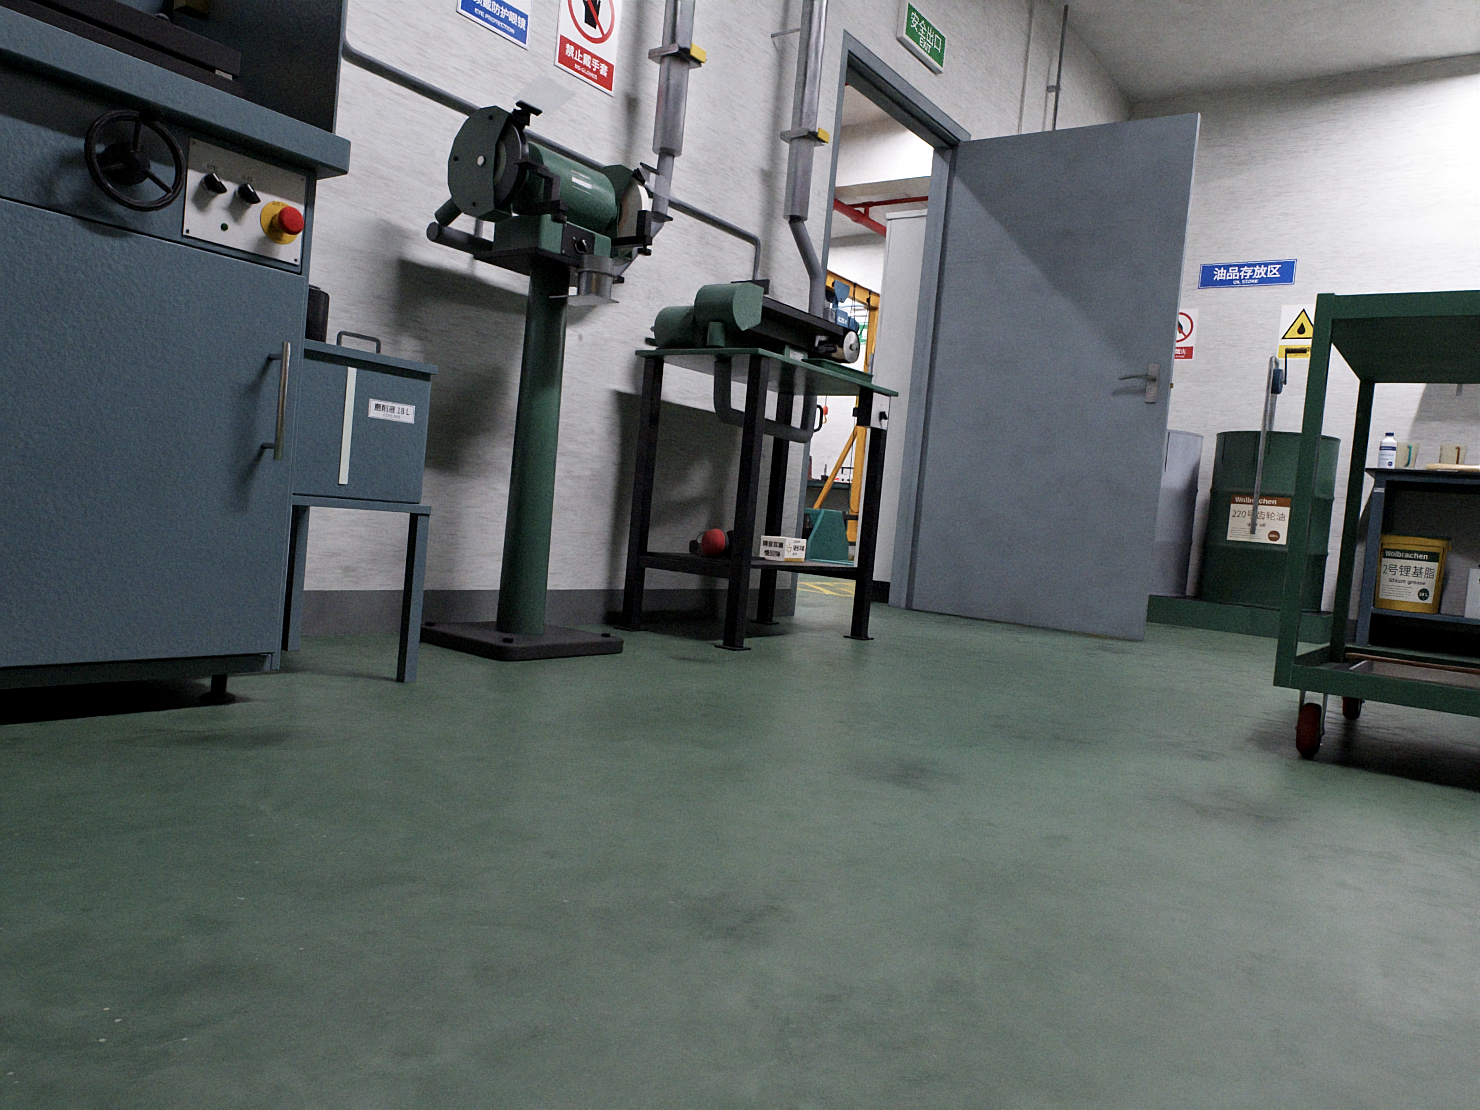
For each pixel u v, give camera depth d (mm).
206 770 1229
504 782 1296
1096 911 1035
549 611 2894
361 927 839
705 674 2301
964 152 4584
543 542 2421
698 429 3343
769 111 3480
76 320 1331
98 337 1353
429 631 2376
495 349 2663
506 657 2221
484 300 2620
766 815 1260
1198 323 6104
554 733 1590
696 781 1387
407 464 1850
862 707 2070
